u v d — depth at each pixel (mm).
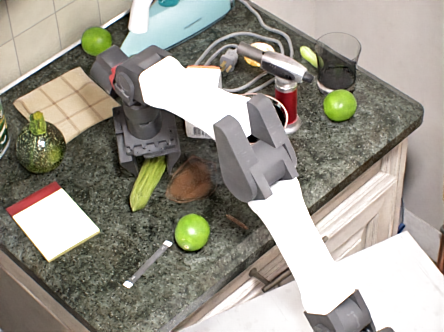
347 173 1919
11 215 1843
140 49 2087
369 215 2156
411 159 2785
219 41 2141
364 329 1673
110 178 1907
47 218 1838
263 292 1984
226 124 1516
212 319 1792
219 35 2158
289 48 2128
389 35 2582
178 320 1740
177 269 1771
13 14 1977
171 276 1761
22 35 2023
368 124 1984
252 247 1810
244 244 1807
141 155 1943
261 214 1592
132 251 1797
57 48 2113
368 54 2679
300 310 1801
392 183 2155
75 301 1739
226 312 1801
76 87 2058
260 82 2064
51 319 1904
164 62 1652
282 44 2136
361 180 2046
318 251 1596
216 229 1825
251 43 2140
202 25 2153
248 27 2173
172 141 1818
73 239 1806
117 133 1837
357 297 1626
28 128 1871
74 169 1923
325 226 2034
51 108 2023
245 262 1804
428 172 2763
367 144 1953
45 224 1829
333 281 1608
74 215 1841
